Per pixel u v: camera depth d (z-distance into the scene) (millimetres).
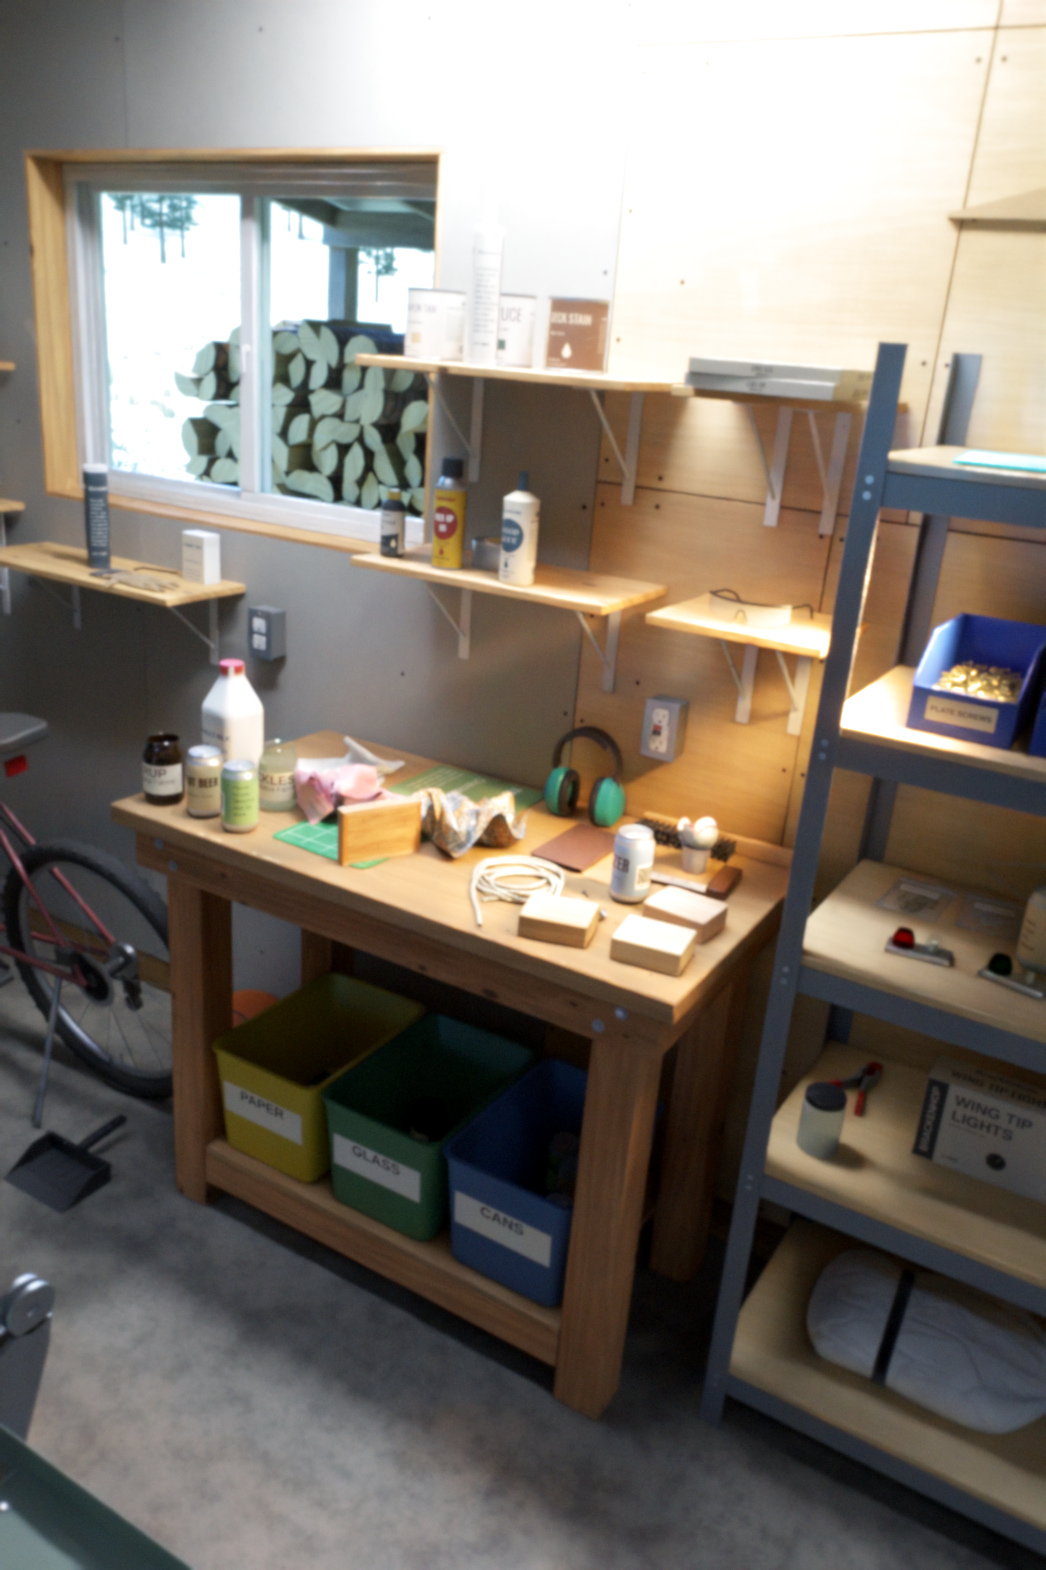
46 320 2921
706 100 1970
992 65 1752
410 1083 2550
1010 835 2029
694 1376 2222
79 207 2905
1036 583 1905
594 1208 1982
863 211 1892
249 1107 2408
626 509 2235
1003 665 1845
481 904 1964
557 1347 2113
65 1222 2472
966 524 1935
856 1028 2271
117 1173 2624
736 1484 2016
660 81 2000
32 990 2940
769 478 2029
